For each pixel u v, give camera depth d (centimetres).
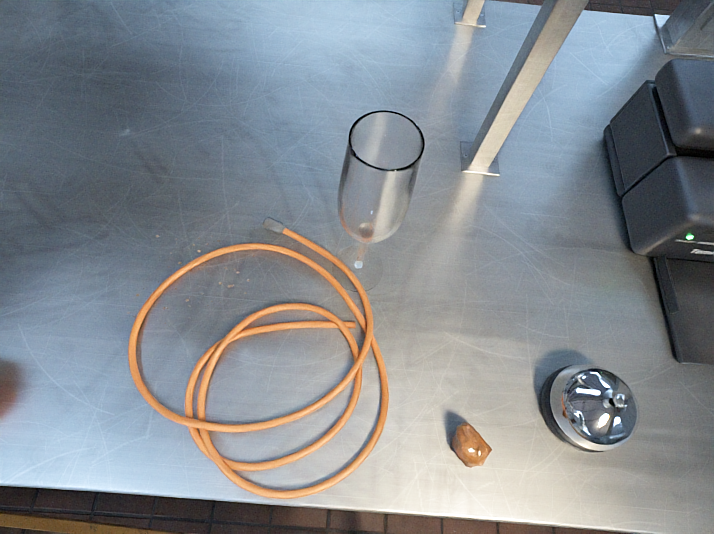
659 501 40.6
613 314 48.0
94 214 49.0
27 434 39.5
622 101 61.5
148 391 41.2
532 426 42.6
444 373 44.2
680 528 39.8
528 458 41.4
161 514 114.7
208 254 47.0
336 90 58.8
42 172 50.7
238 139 54.5
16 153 51.6
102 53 58.9
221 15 63.4
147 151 52.9
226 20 63.0
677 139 45.2
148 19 62.1
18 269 45.8
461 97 59.8
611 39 66.7
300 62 60.6
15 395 40.8
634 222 50.2
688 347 45.9
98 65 58.0
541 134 58.0
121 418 40.5
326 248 49.1
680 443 42.9
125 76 57.5
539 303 48.0
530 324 46.9
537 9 68.5
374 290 47.4
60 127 53.5
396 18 65.6
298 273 47.6
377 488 39.5
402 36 64.0
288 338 44.6
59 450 39.1
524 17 67.5
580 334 46.8
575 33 66.8
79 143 52.7
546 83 62.0
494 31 65.8
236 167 52.7
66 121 53.9
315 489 38.5
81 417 40.4
